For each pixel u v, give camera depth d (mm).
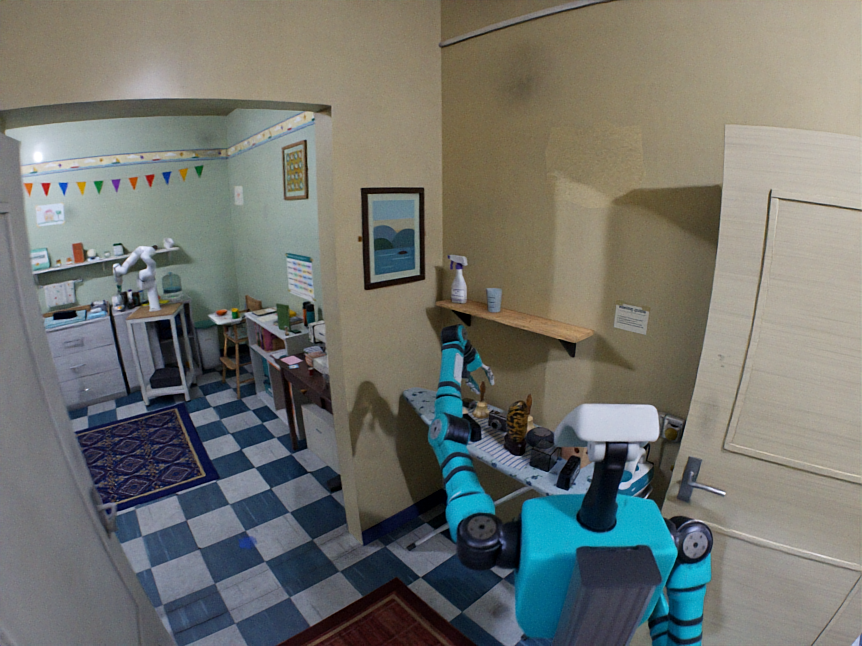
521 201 1708
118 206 3792
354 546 2186
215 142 4338
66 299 3545
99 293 3843
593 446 689
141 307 3772
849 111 764
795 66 841
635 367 1473
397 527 2339
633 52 1201
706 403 1095
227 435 3260
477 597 1849
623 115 1297
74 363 3389
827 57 760
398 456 2233
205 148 4280
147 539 2060
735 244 958
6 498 489
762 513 1021
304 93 1466
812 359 876
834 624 859
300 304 3559
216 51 1206
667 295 1331
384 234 1861
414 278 2017
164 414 3526
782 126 926
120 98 1048
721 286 1007
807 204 811
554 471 1451
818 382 873
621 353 1508
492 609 1774
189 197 4302
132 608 953
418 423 2280
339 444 2100
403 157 1842
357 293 1845
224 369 4190
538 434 1611
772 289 918
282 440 3231
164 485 2562
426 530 2321
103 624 700
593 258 1520
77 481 863
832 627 863
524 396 1912
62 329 3259
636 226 1365
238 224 4515
